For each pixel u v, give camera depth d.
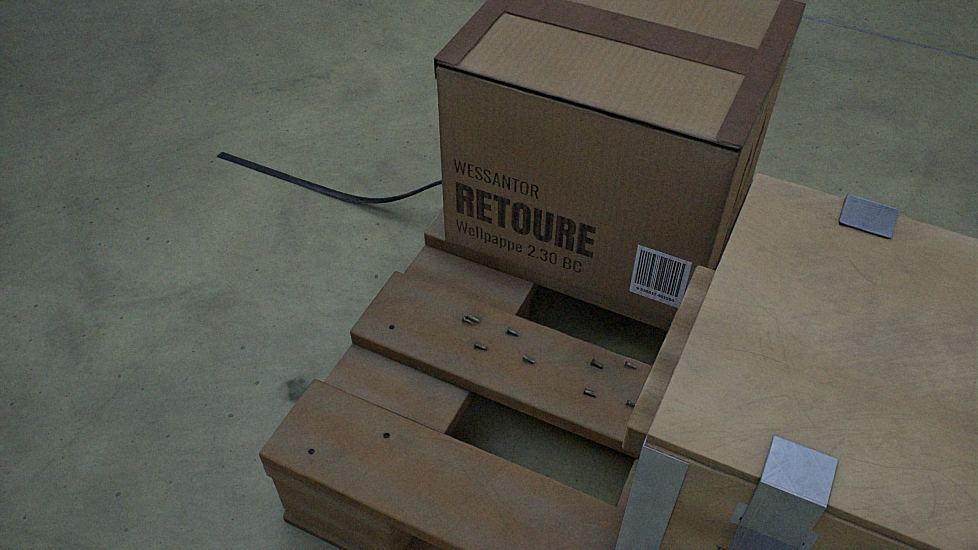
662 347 0.681
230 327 1.116
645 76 0.811
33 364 1.076
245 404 1.037
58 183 1.301
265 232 1.230
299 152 1.347
